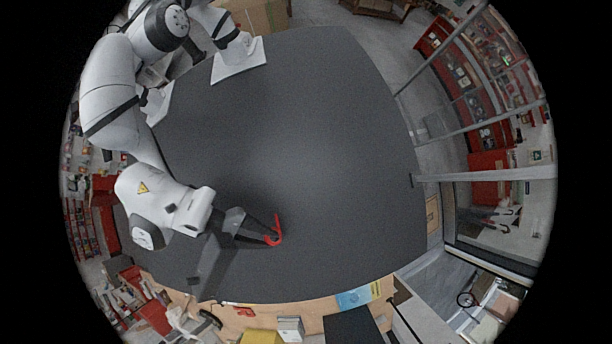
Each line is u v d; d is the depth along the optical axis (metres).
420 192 0.372
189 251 0.356
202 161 0.378
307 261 0.359
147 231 0.097
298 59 0.403
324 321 0.455
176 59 1.302
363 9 1.230
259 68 0.401
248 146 0.381
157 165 0.160
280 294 0.350
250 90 0.394
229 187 0.373
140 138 0.104
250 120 0.386
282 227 0.366
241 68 0.390
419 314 0.421
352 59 0.405
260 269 0.356
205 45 1.300
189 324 0.395
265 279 0.354
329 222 0.367
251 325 0.489
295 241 0.364
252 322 0.492
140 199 0.090
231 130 0.385
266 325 0.492
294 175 0.376
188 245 0.358
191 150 0.381
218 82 0.395
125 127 0.066
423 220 0.365
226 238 0.115
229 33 0.255
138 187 0.089
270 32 0.946
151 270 0.337
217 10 0.158
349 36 0.417
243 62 0.392
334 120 0.386
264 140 0.382
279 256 0.360
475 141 0.991
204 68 0.408
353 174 0.376
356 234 0.365
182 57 1.298
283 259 0.360
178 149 0.382
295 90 0.393
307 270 0.357
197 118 0.389
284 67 0.400
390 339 0.395
